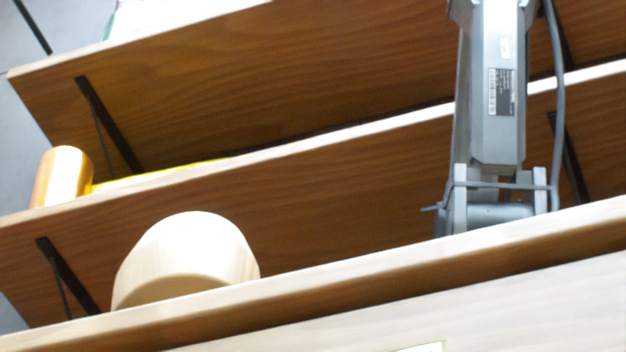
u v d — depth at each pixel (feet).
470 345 3.164
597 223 3.230
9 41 7.814
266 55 5.968
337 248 5.358
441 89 6.062
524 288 3.223
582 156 4.968
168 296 3.875
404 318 3.296
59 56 6.074
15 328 6.059
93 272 5.515
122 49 5.974
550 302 3.164
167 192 5.181
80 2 7.821
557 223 3.273
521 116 4.069
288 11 5.797
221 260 3.909
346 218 5.240
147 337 3.575
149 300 3.896
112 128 6.275
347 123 6.233
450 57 5.934
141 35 5.943
